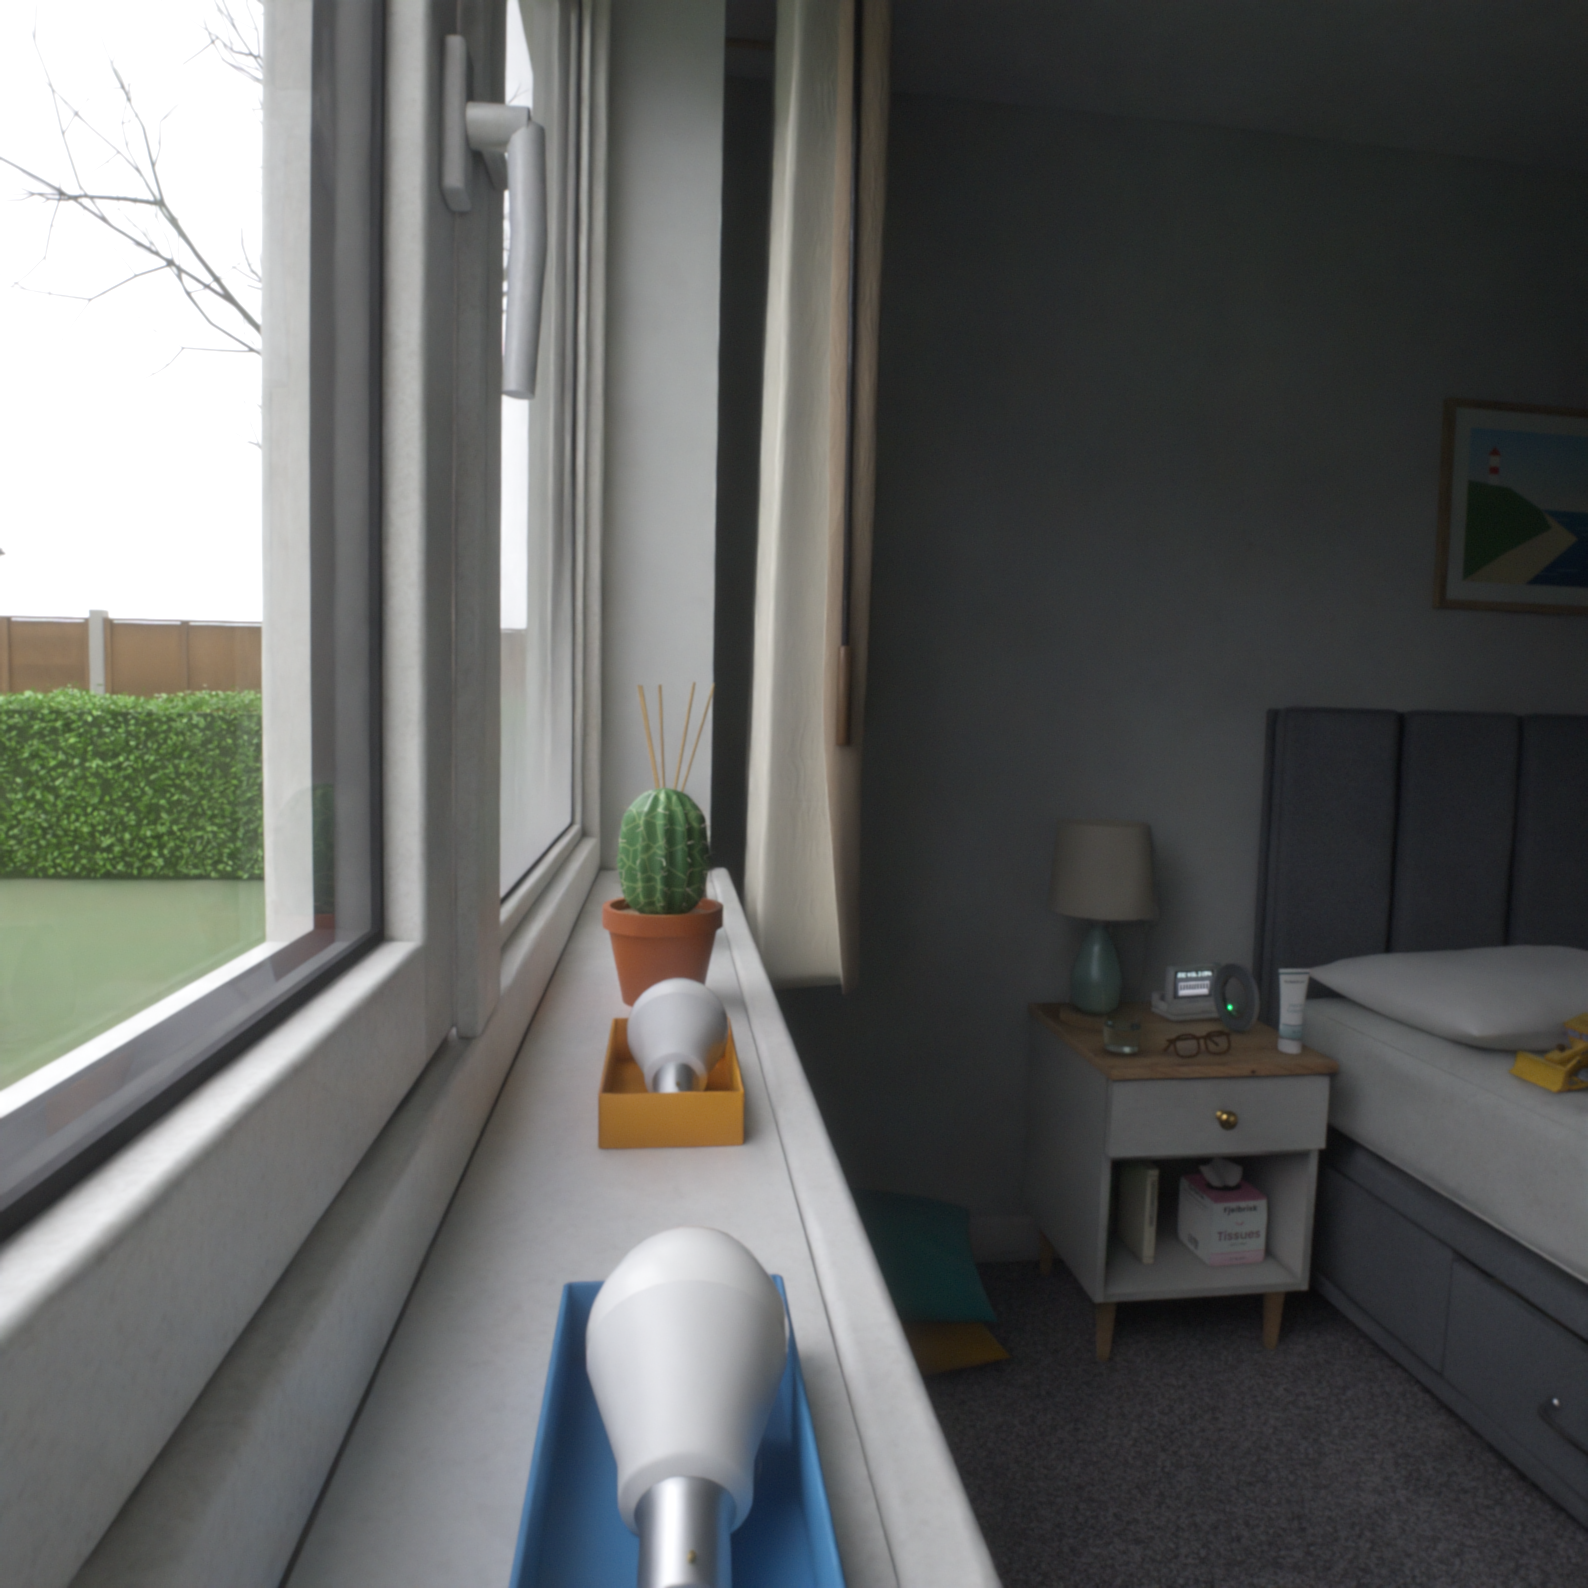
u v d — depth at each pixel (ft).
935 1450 0.974
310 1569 0.813
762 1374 0.891
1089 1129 5.910
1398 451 7.000
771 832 4.128
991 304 6.593
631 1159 1.610
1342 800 6.833
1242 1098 5.732
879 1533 0.869
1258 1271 6.049
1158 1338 6.163
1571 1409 4.525
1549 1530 4.640
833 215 4.088
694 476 4.529
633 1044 1.867
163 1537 0.633
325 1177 1.030
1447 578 7.042
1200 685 6.951
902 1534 0.872
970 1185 7.020
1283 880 6.826
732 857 6.658
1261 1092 5.744
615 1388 0.870
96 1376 0.606
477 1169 1.559
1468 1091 5.219
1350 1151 6.132
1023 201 6.568
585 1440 0.966
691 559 4.554
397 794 1.447
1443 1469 5.049
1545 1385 4.670
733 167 6.339
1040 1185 6.663
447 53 1.436
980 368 6.615
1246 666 6.981
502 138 1.470
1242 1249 6.125
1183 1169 7.052
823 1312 1.202
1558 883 7.044
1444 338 6.981
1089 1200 5.889
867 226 4.012
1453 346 6.993
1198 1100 5.701
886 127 4.000
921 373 6.572
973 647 6.745
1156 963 7.062
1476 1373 5.084
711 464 4.534
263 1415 0.762
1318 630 7.025
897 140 6.445
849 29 3.941
